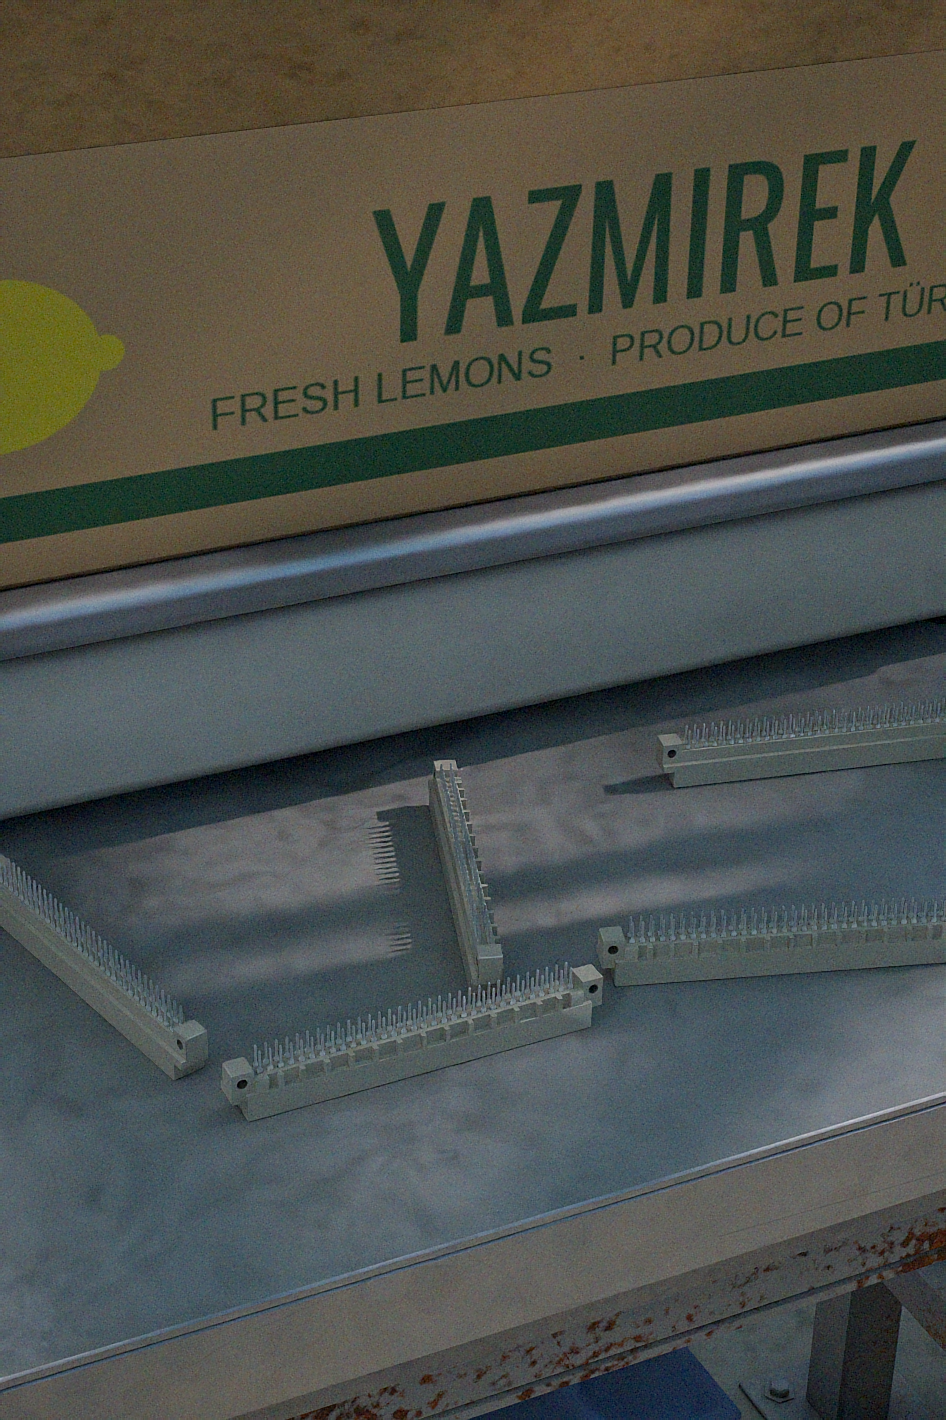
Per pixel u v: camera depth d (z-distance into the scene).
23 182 0.588
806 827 0.693
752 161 0.672
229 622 0.665
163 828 0.686
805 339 0.706
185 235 0.611
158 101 0.593
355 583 0.663
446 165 0.633
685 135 0.659
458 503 0.681
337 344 0.642
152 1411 0.528
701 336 0.690
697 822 0.694
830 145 0.680
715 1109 0.585
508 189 0.644
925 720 0.724
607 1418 1.213
